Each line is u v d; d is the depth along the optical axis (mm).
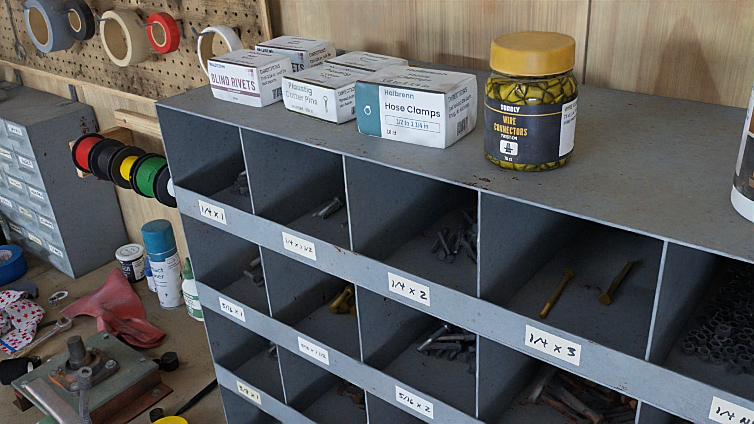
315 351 811
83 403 753
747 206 470
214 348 998
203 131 881
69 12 1288
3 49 1684
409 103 625
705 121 650
